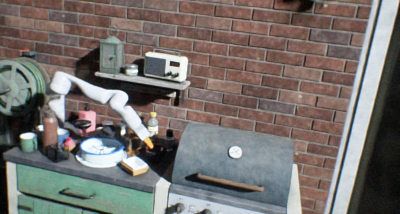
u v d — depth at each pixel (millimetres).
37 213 1929
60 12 2264
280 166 1655
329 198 2216
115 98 1650
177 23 2104
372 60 1949
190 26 2094
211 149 1731
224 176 1678
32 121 2513
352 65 1934
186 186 1722
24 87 2207
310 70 1993
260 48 2031
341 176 2151
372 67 1958
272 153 1699
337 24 1901
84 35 2265
